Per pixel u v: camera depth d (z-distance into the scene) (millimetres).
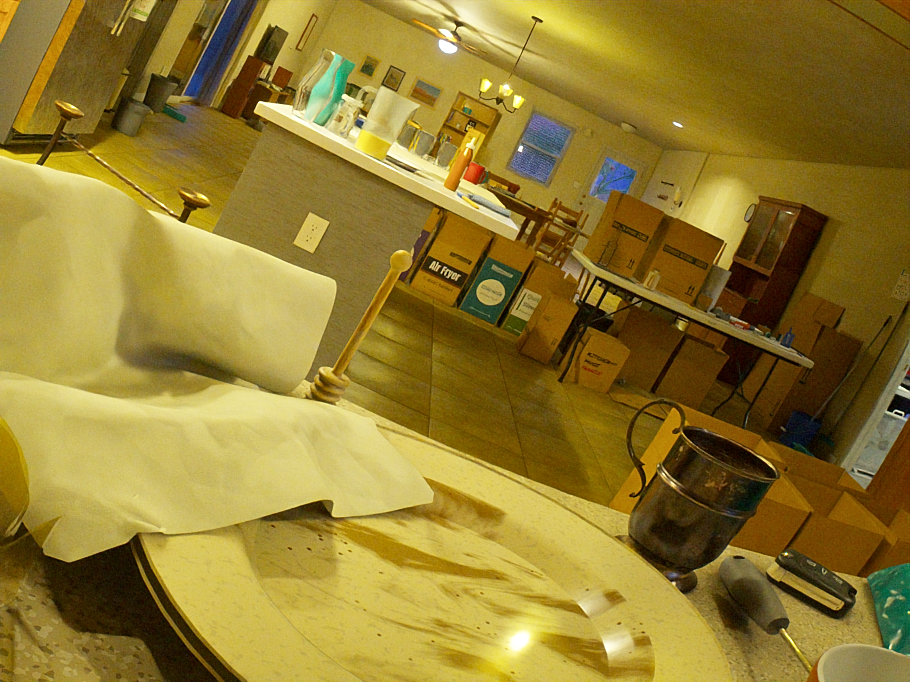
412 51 15350
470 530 329
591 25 7290
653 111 10446
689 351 5112
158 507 228
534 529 327
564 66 10666
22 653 158
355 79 15450
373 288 2493
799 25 4143
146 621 198
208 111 10155
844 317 5512
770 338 4504
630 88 9596
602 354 4635
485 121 14902
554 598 278
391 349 3832
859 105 4839
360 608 233
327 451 334
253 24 10313
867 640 277
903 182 5579
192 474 251
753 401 4320
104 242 368
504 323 5331
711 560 327
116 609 198
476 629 238
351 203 2544
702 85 7185
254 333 391
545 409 3786
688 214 11189
